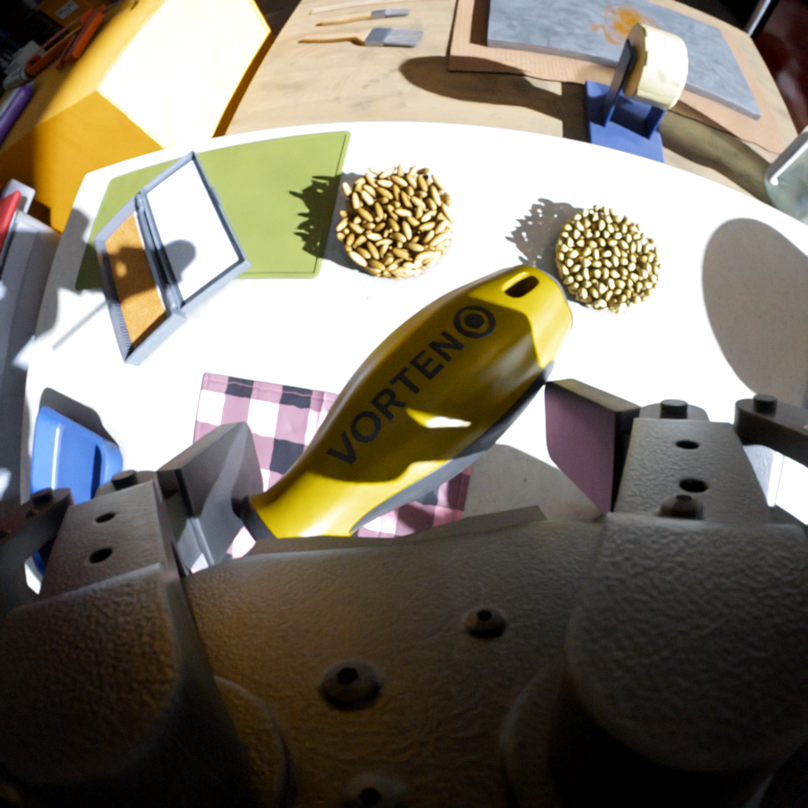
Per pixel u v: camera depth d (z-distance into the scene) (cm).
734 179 39.1
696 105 39.6
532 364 8.9
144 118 40.9
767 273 27.5
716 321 28.4
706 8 99.0
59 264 40.2
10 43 94.0
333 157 34.0
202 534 6.7
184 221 35.5
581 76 42.5
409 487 8.4
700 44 37.4
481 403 8.4
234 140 36.3
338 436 8.2
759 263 27.7
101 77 30.3
